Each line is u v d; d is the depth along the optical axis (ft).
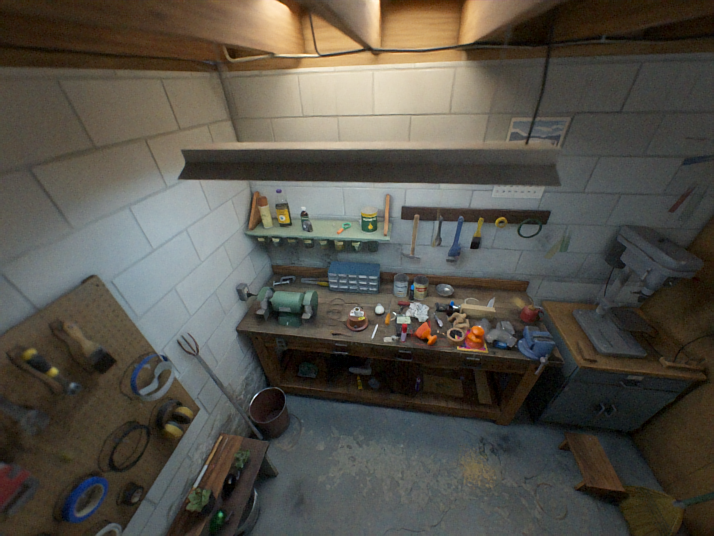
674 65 3.779
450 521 5.140
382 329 5.499
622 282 5.162
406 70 4.301
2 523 2.271
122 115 3.149
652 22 2.239
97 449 3.025
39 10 1.268
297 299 5.362
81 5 1.423
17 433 2.341
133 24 1.700
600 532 4.936
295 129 5.070
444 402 6.500
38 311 2.513
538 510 5.221
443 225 5.753
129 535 3.538
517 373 5.328
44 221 2.508
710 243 4.840
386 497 5.468
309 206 5.973
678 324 5.312
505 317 5.663
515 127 4.508
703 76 3.797
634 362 4.970
